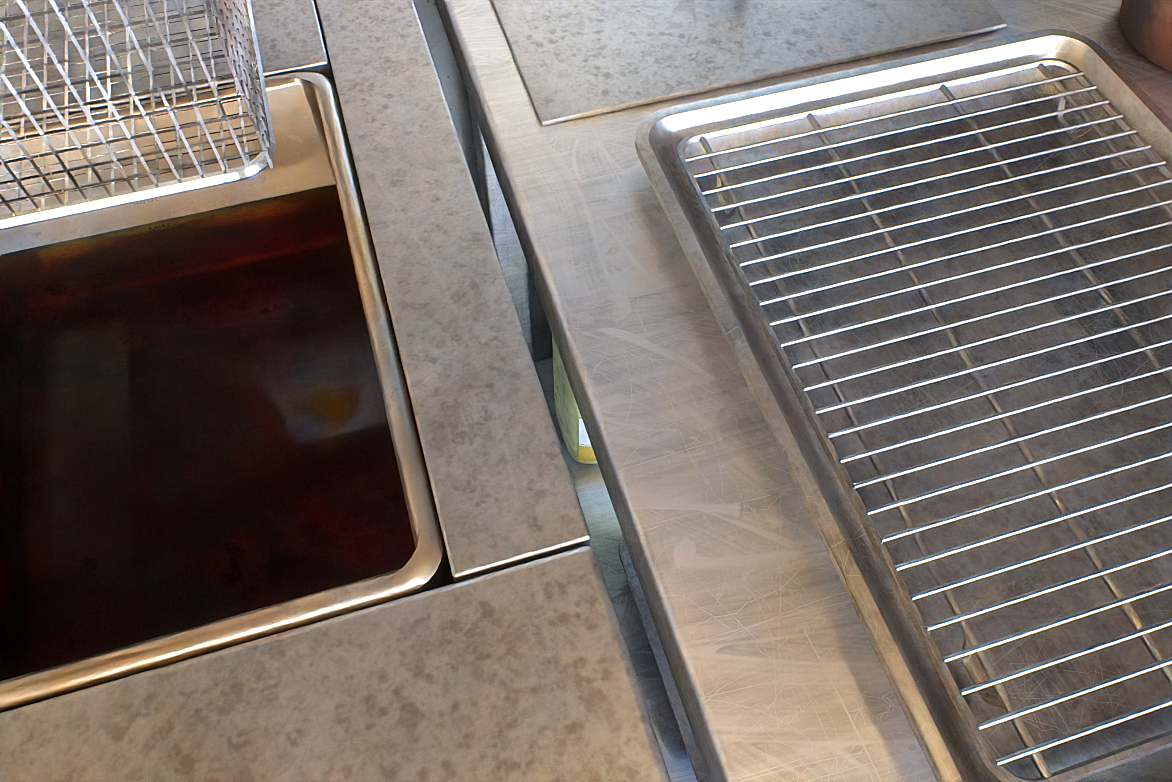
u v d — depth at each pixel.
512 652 0.364
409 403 0.433
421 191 0.502
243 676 0.359
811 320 0.453
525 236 0.499
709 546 0.389
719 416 0.424
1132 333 0.426
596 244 0.481
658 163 0.479
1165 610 0.373
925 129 0.528
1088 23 0.583
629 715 0.351
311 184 0.624
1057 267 0.472
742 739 0.346
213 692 0.355
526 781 0.338
